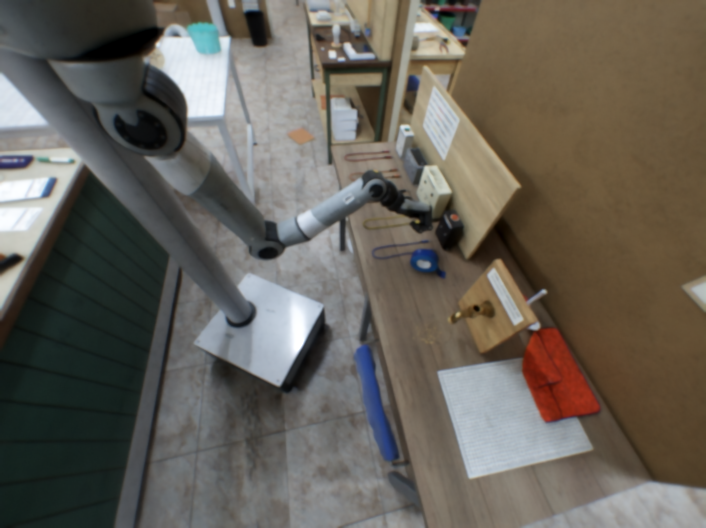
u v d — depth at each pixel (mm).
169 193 734
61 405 901
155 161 493
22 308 796
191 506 1226
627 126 643
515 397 776
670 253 598
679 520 1313
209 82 1644
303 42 4277
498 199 817
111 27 348
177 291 1800
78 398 965
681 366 607
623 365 727
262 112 3076
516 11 897
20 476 759
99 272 1140
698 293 559
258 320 1417
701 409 585
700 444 594
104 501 1013
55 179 1029
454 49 2217
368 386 817
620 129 657
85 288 1060
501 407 759
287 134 2864
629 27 612
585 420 757
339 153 1360
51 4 299
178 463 1307
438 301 934
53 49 322
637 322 680
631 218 661
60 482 863
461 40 4482
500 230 1121
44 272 909
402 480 1068
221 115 1457
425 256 920
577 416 755
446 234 1010
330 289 1884
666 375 637
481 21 1058
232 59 2117
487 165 844
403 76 2077
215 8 3756
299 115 3093
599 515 1303
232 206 635
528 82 890
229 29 4102
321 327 1637
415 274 989
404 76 2078
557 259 878
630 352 706
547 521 1279
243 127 2890
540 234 929
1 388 745
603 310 758
